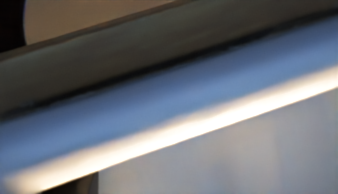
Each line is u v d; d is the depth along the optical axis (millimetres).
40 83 88
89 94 91
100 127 77
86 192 94
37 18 167
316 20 98
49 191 97
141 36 90
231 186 115
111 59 90
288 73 82
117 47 89
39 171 76
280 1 94
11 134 80
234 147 113
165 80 87
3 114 88
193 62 94
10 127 84
